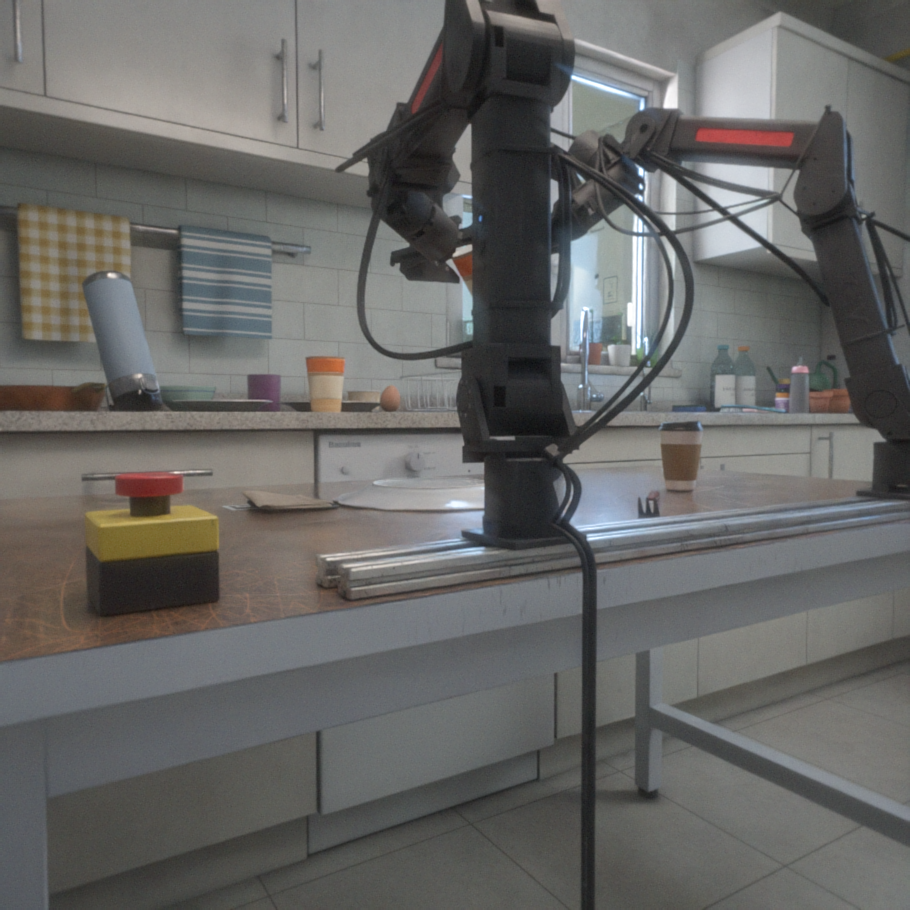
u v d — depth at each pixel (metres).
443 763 1.564
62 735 0.370
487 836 1.551
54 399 1.274
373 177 0.859
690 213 0.908
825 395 2.370
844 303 0.872
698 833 1.564
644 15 2.594
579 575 0.542
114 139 1.552
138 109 1.431
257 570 0.549
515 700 1.661
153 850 1.259
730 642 2.061
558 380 0.558
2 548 0.643
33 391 1.256
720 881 1.404
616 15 2.525
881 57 2.988
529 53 0.546
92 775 0.379
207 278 1.761
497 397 0.559
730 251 2.625
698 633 0.633
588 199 0.964
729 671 2.063
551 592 0.528
